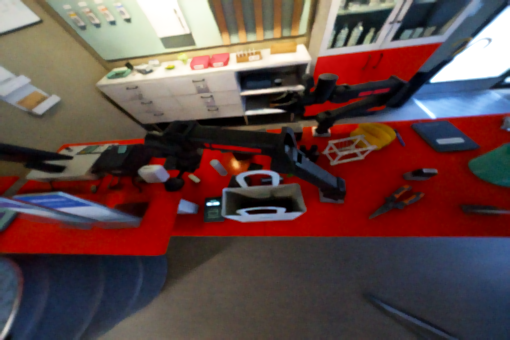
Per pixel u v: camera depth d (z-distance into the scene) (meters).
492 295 0.968
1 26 1.050
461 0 1.075
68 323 0.651
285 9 1.267
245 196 0.507
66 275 0.709
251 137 0.302
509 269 1.027
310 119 2.112
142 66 1.515
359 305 1.011
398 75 1.472
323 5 1.127
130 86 1.535
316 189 0.622
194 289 1.163
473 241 1.135
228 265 1.227
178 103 1.741
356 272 1.110
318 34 1.264
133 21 1.340
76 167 0.761
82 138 1.473
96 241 0.425
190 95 1.638
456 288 1.004
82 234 0.442
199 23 1.353
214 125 2.280
